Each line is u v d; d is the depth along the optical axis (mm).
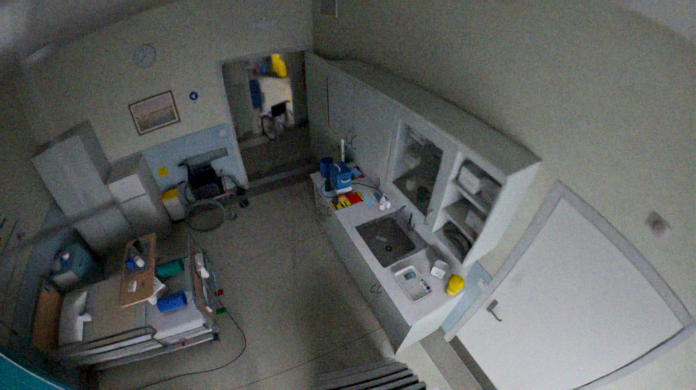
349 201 2707
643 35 450
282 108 5159
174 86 2700
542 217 1199
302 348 2418
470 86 1388
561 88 897
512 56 1064
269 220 3719
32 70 1341
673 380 427
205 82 2891
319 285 2980
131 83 2353
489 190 1223
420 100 1568
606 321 888
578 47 740
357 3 2057
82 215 475
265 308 2726
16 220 1325
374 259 2198
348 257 2782
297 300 2825
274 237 3491
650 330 631
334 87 2336
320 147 3877
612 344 842
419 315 1821
